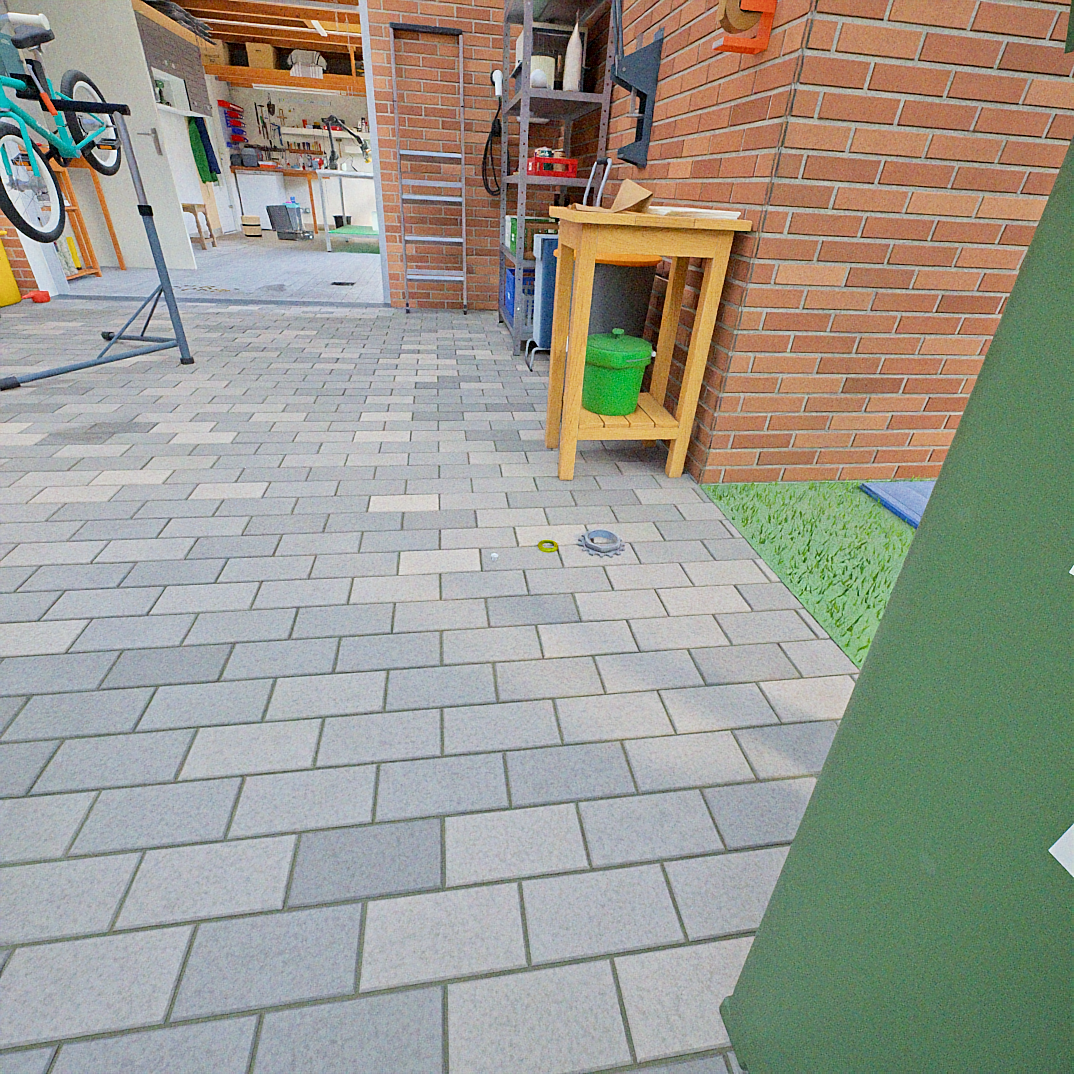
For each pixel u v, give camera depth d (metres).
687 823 0.853
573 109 3.121
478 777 0.901
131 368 2.621
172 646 1.118
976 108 1.383
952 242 1.558
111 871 0.754
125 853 0.778
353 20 6.439
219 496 1.635
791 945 0.479
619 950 0.706
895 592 0.340
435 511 1.624
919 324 1.671
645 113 2.136
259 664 1.084
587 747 0.961
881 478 1.965
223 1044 0.610
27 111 4.355
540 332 2.818
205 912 0.717
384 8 3.301
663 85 2.032
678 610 1.292
